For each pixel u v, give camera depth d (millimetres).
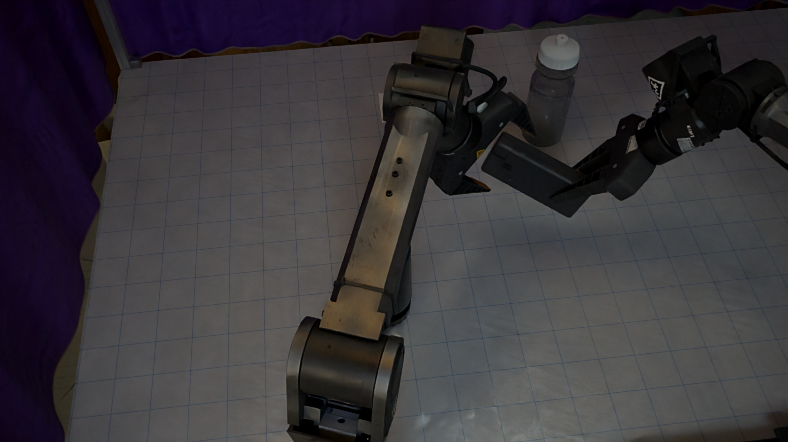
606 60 1482
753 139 821
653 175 1302
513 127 1375
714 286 1166
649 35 1526
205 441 1024
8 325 953
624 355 1096
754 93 800
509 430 1029
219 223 1247
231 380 1077
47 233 1051
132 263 1201
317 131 1373
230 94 1433
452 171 881
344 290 604
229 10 1439
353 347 580
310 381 582
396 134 683
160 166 1324
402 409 1049
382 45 1515
